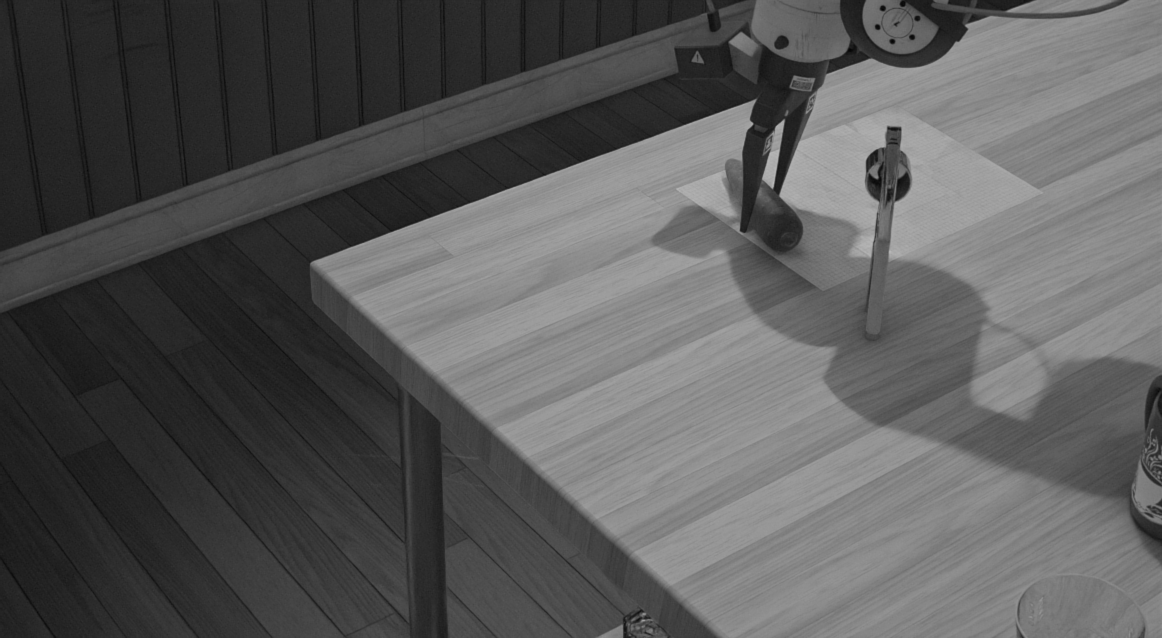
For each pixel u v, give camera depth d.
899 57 1.517
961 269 1.732
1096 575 1.401
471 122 3.580
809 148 1.902
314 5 3.231
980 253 1.754
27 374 2.989
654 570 1.399
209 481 2.791
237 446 2.858
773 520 1.447
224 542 2.683
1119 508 1.464
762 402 1.565
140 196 3.203
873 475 1.492
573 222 1.781
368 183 3.479
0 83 2.924
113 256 3.220
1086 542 1.431
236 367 3.018
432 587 1.907
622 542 1.423
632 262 1.729
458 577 2.638
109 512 2.727
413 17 3.377
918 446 1.522
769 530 1.437
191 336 3.083
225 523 2.716
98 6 2.969
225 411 2.926
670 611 1.390
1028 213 1.814
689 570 1.400
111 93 3.064
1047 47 2.103
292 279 3.222
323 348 3.064
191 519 2.720
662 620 1.405
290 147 3.349
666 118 3.697
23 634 2.517
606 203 1.809
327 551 2.674
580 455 1.505
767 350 1.624
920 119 1.958
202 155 3.239
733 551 1.417
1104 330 1.659
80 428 2.882
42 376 2.986
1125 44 2.117
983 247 1.763
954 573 1.401
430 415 1.783
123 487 2.773
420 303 1.669
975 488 1.481
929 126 1.946
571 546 2.696
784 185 1.843
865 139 1.920
